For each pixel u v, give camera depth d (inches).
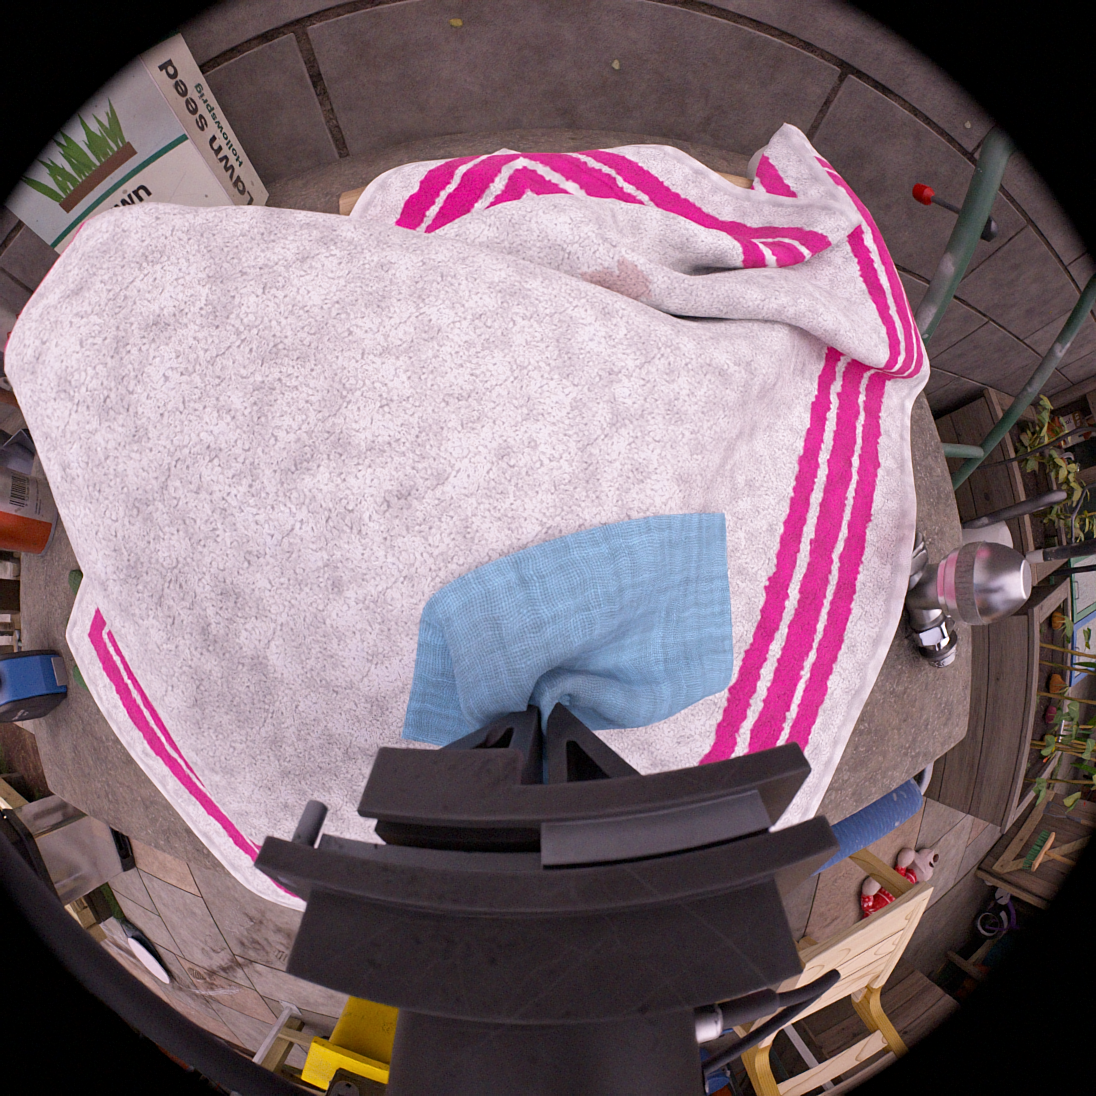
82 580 5.50
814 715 5.84
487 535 4.68
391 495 4.14
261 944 27.85
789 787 2.17
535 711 4.26
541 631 4.20
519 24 4.29
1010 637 20.89
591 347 4.62
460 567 4.64
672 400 4.80
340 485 3.85
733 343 5.04
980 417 23.26
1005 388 21.45
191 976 23.74
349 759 4.93
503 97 7.04
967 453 14.04
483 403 4.46
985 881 26.07
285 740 4.29
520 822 2.24
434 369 4.13
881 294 5.18
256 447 3.25
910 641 6.21
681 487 5.21
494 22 4.16
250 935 27.99
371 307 3.62
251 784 3.99
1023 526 19.36
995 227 3.50
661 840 1.98
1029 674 17.43
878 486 6.43
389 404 3.94
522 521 4.80
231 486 3.22
